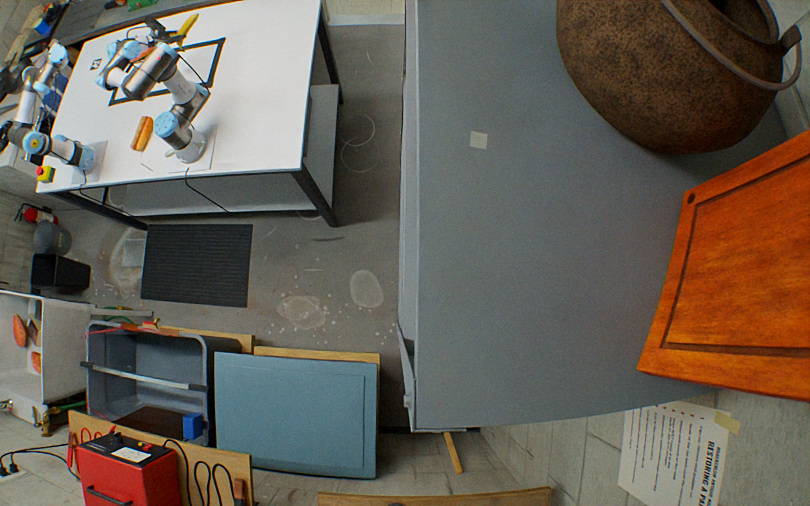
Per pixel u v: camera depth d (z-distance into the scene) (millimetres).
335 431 1219
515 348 223
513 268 233
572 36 213
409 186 683
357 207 2108
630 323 225
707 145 194
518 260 234
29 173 1397
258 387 1248
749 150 252
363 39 2337
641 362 215
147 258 2056
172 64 844
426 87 257
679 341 185
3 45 1376
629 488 524
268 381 1253
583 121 253
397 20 2366
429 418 216
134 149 1175
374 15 2377
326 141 1935
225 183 1897
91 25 1359
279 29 1301
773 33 138
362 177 2141
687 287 199
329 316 1996
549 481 886
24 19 1484
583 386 217
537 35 269
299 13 1317
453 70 260
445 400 218
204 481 782
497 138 250
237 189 1890
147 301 2009
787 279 115
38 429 1004
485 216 239
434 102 255
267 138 1206
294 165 1186
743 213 164
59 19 1444
